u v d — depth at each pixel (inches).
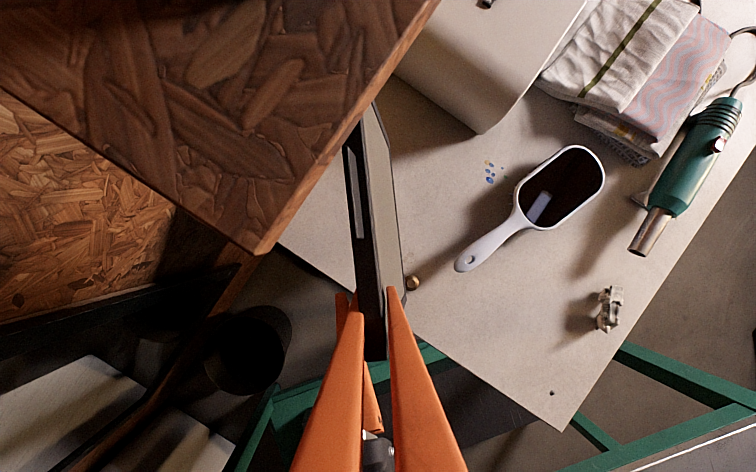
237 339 53.87
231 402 55.05
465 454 56.83
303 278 55.15
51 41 4.03
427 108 19.99
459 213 20.19
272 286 54.97
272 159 4.17
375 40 4.19
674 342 57.97
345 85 4.18
